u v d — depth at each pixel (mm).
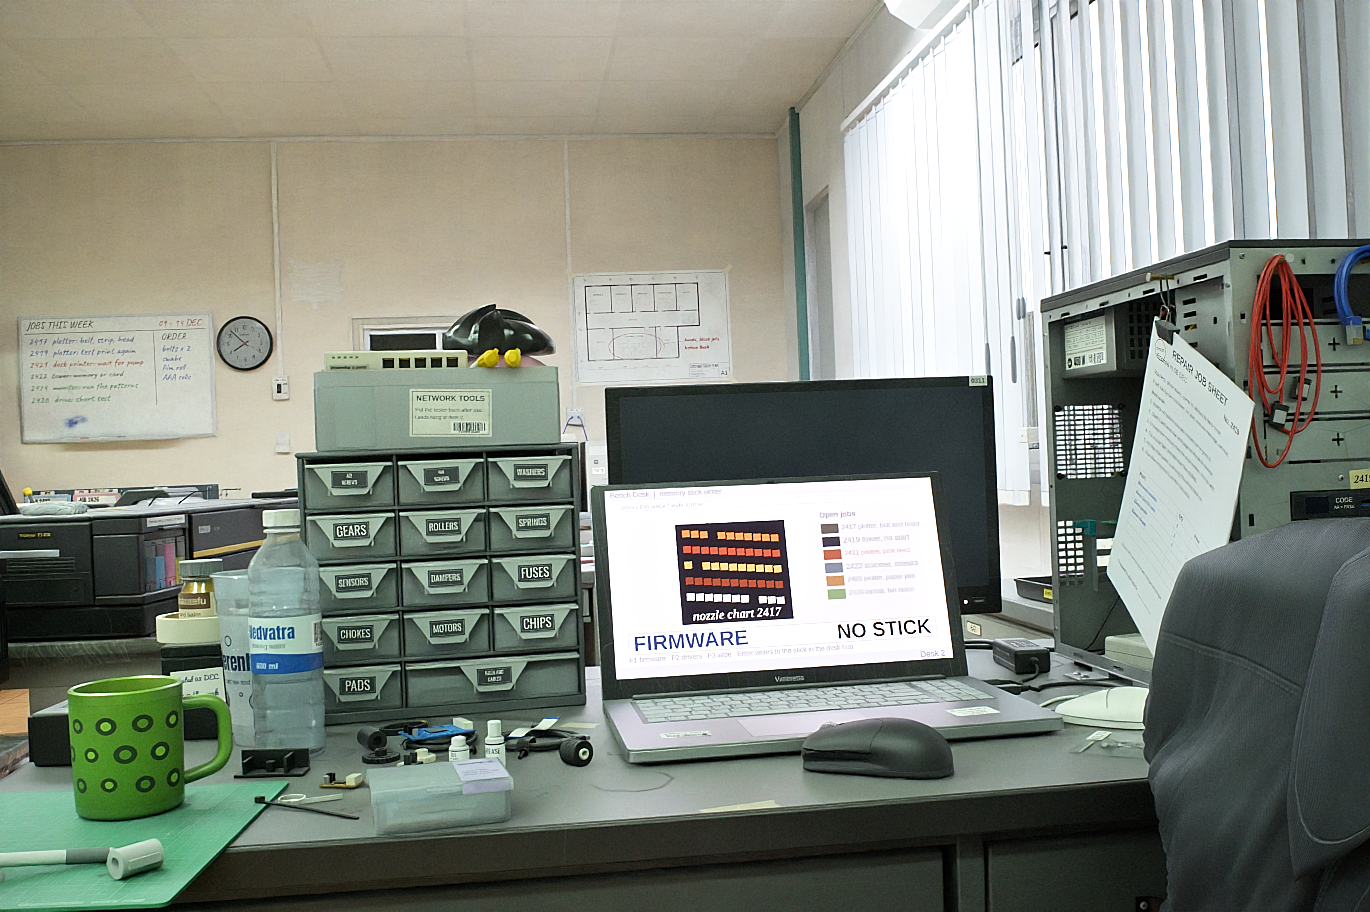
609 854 916
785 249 6798
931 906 971
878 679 1337
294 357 6530
